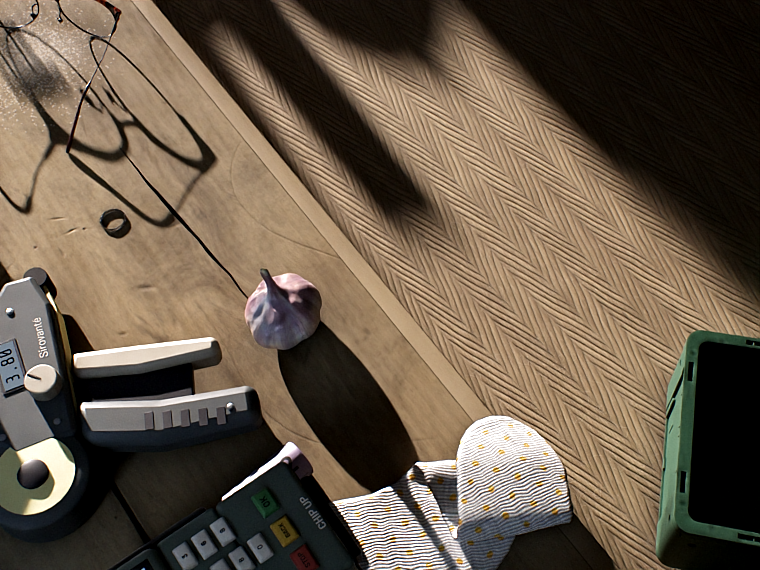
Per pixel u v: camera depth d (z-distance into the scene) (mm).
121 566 673
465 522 766
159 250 903
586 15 2189
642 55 2138
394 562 772
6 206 928
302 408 834
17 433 793
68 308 882
